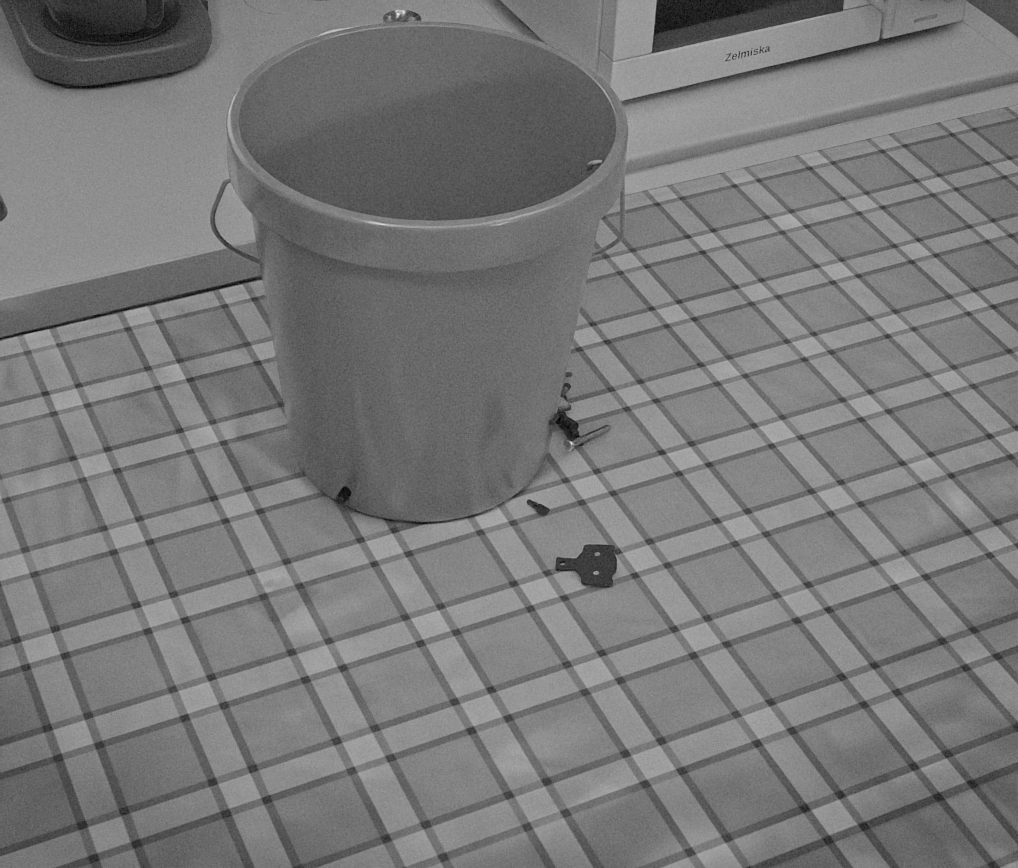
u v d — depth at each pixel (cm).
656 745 121.3
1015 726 123.8
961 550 137.1
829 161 179.7
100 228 168.6
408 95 143.2
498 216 120.7
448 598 131.2
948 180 177.8
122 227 168.9
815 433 147.1
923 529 138.7
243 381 149.5
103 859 112.6
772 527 138.3
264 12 202.7
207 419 145.6
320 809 116.2
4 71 190.4
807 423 148.0
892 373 153.6
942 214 173.0
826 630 130.1
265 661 125.8
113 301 164.5
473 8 215.8
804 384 152.0
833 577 134.3
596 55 197.3
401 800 117.0
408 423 130.6
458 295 123.9
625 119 131.2
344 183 144.2
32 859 112.4
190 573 132.2
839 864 114.4
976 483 143.1
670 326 157.6
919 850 115.4
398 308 124.4
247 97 132.4
